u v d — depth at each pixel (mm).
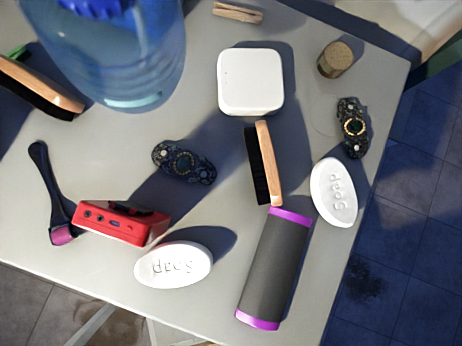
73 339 556
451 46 445
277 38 370
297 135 358
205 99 352
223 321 327
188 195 338
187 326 322
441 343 1302
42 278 1175
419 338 1295
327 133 362
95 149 334
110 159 334
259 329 329
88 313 1177
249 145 310
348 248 349
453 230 1366
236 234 338
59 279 315
